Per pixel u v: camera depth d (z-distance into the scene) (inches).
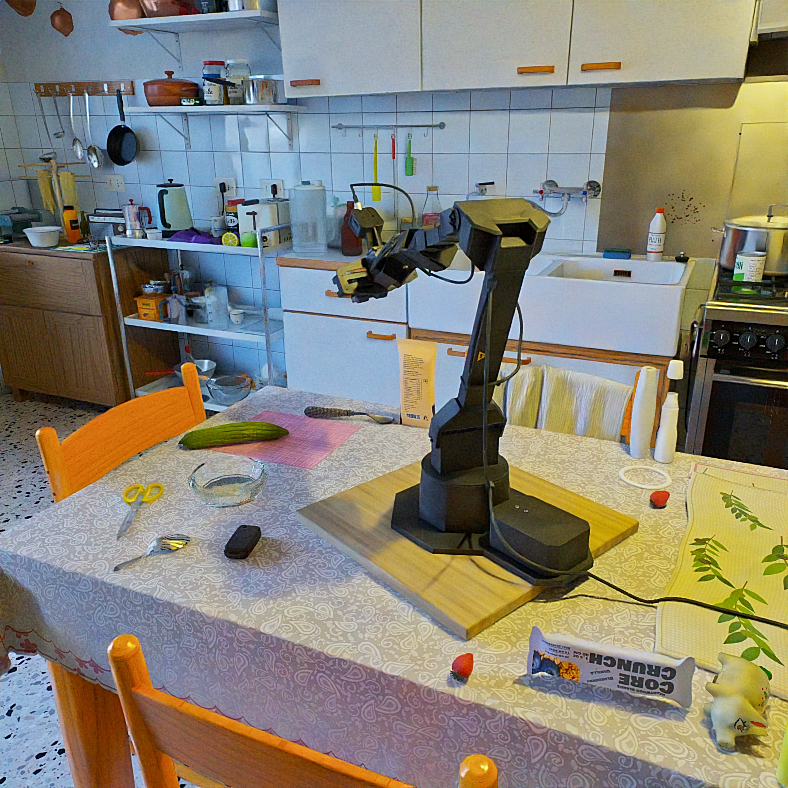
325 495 44.45
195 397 58.77
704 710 28.01
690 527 39.49
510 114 102.16
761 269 79.84
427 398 52.27
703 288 98.88
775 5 72.73
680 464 47.77
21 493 108.54
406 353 51.81
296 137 117.62
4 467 116.83
